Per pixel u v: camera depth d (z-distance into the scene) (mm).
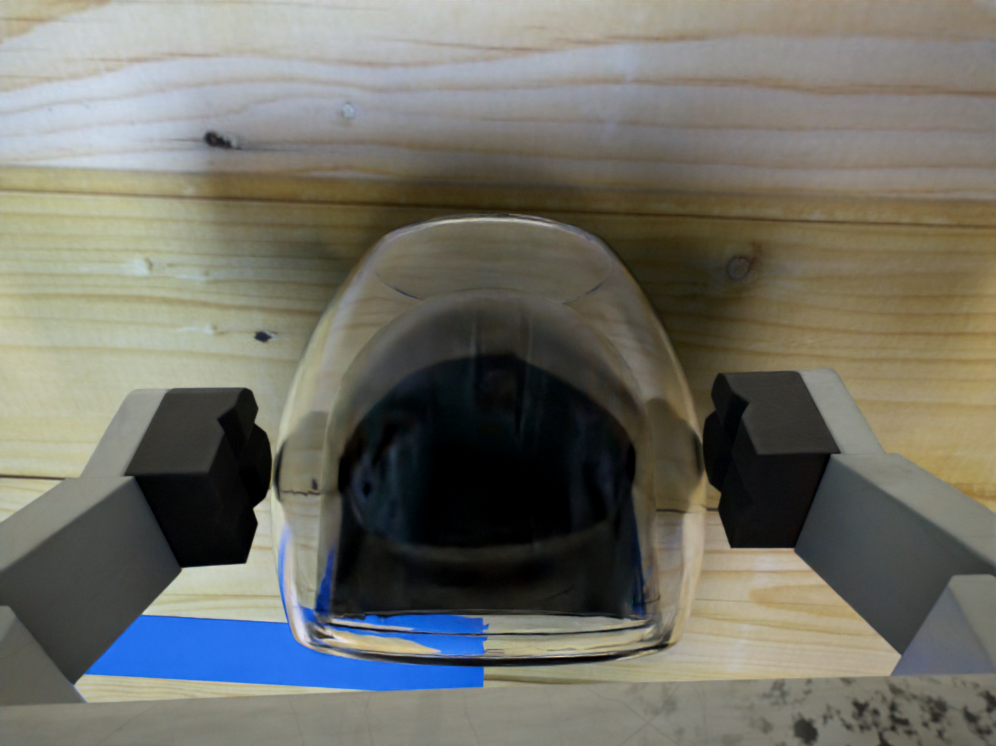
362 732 51
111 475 82
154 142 152
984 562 70
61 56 144
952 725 51
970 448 188
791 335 171
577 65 140
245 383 187
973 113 141
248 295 172
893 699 52
